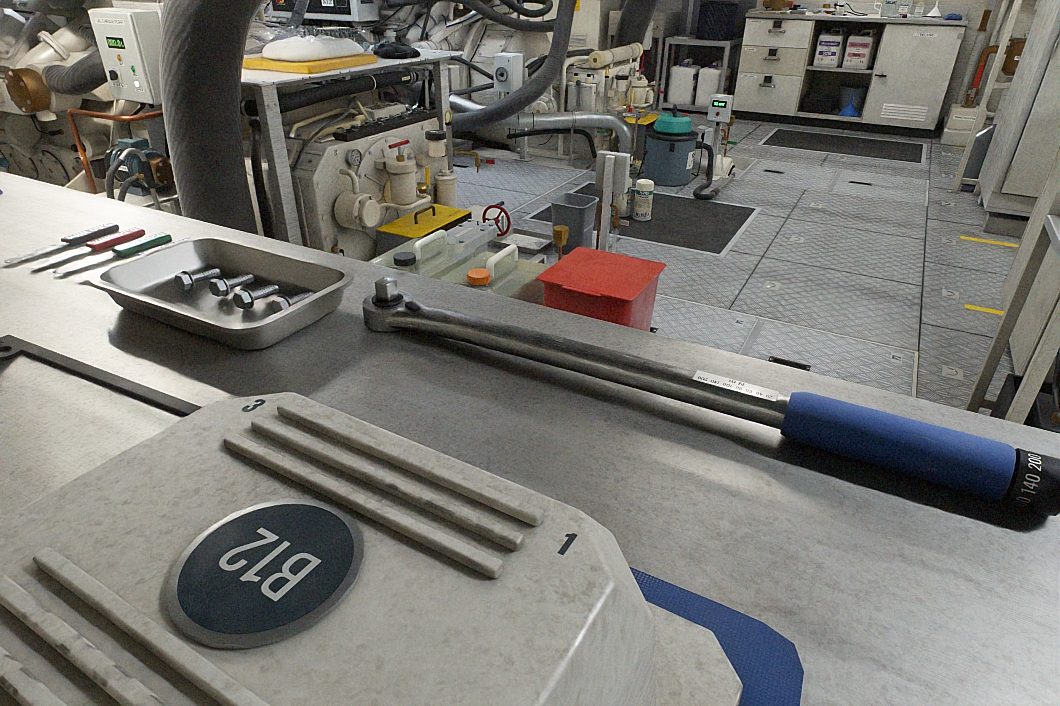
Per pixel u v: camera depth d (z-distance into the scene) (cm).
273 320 46.2
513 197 377.0
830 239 323.3
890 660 26.9
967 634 28.0
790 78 550.2
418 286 58.2
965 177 400.1
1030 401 143.2
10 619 17.5
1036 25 327.9
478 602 18.1
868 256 304.2
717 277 281.0
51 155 311.0
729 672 23.9
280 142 224.3
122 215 73.8
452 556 19.4
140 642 16.8
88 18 264.8
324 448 23.2
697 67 611.1
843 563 31.3
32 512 20.9
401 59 273.6
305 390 43.6
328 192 240.8
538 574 19.0
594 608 18.0
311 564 19.0
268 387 43.9
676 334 236.2
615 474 36.7
